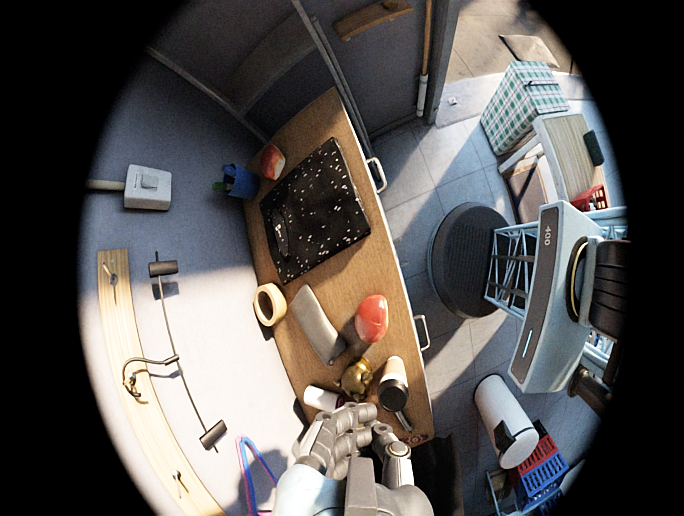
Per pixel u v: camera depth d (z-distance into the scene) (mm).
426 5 271
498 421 658
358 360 383
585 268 128
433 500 298
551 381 171
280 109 628
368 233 356
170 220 236
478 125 877
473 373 1051
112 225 96
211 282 327
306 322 414
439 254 835
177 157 252
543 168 712
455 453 416
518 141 639
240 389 317
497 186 893
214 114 379
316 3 258
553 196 704
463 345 1069
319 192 369
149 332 156
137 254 153
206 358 263
